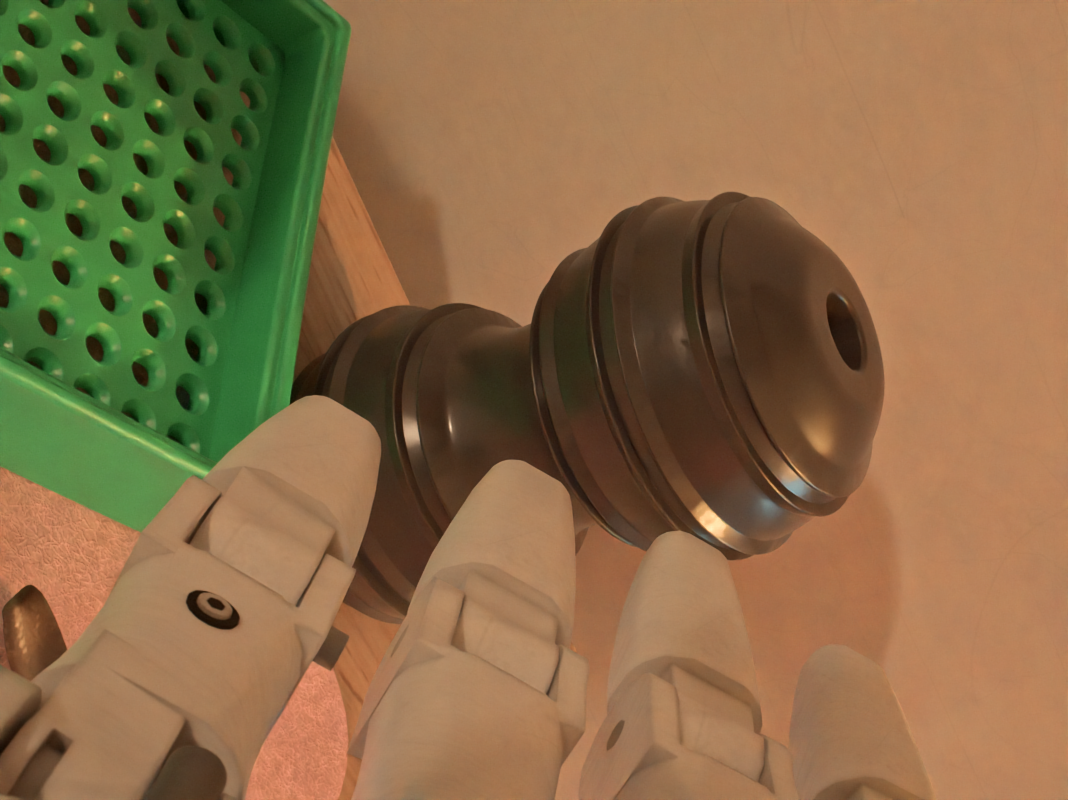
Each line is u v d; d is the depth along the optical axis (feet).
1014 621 0.973
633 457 0.650
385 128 1.016
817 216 0.922
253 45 0.811
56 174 0.654
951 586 0.981
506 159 0.990
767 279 0.652
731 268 0.647
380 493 0.722
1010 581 0.963
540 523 0.430
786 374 0.643
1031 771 1.010
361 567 0.738
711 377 0.632
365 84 1.009
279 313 0.720
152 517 0.676
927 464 0.955
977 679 0.999
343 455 0.387
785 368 0.643
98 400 0.648
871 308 0.931
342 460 0.384
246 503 0.340
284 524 0.343
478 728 0.303
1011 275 0.888
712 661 0.415
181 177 0.737
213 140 0.759
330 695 0.778
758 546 0.699
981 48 0.845
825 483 0.671
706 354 0.632
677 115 0.932
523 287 1.021
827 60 0.883
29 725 0.206
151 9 0.743
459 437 0.725
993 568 0.964
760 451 0.647
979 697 1.004
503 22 0.953
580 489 0.691
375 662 0.833
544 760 0.311
